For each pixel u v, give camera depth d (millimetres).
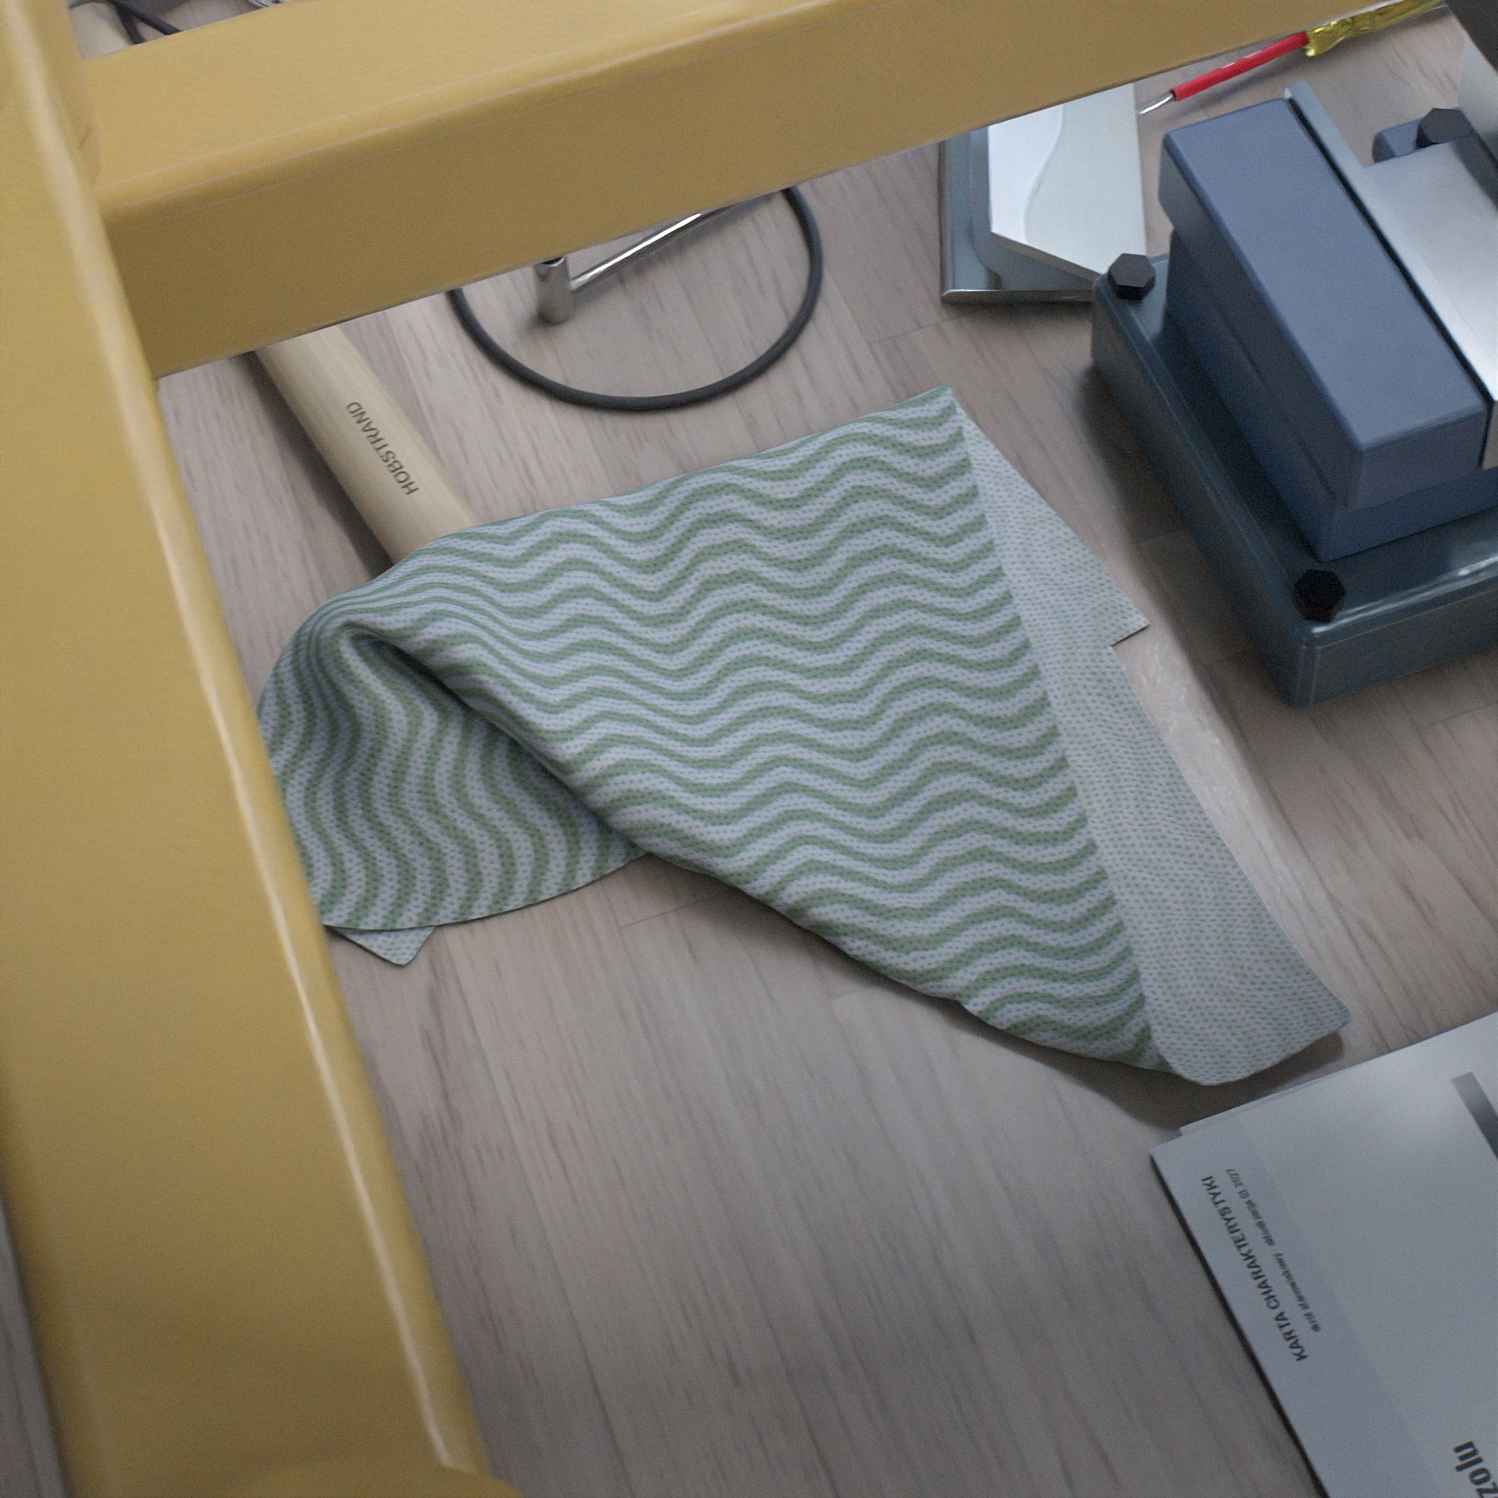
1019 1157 859
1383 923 894
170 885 406
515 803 928
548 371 1041
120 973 399
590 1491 811
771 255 1065
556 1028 893
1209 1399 814
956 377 1027
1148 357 977
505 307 1059
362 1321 368
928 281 1053
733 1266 845
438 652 921
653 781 915
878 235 1067
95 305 469
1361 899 899
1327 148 936
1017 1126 864
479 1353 836
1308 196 927
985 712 940
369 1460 348
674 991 897
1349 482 881
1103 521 987
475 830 924
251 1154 382
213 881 406
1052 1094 869
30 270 474
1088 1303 832
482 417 1031
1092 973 880
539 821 926
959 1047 880
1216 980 885
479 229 608
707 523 980
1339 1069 868
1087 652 949
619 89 594
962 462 993
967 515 985
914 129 627
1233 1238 836
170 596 434
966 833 919
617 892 918
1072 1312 831
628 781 914
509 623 942
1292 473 921
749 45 596
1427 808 916
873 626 964
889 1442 813
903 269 1057
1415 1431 801
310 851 925
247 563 1001
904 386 1026
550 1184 864
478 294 1064
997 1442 811
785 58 602
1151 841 914
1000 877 909
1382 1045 871
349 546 1003
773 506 983
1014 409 1017
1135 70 635
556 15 597
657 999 896
